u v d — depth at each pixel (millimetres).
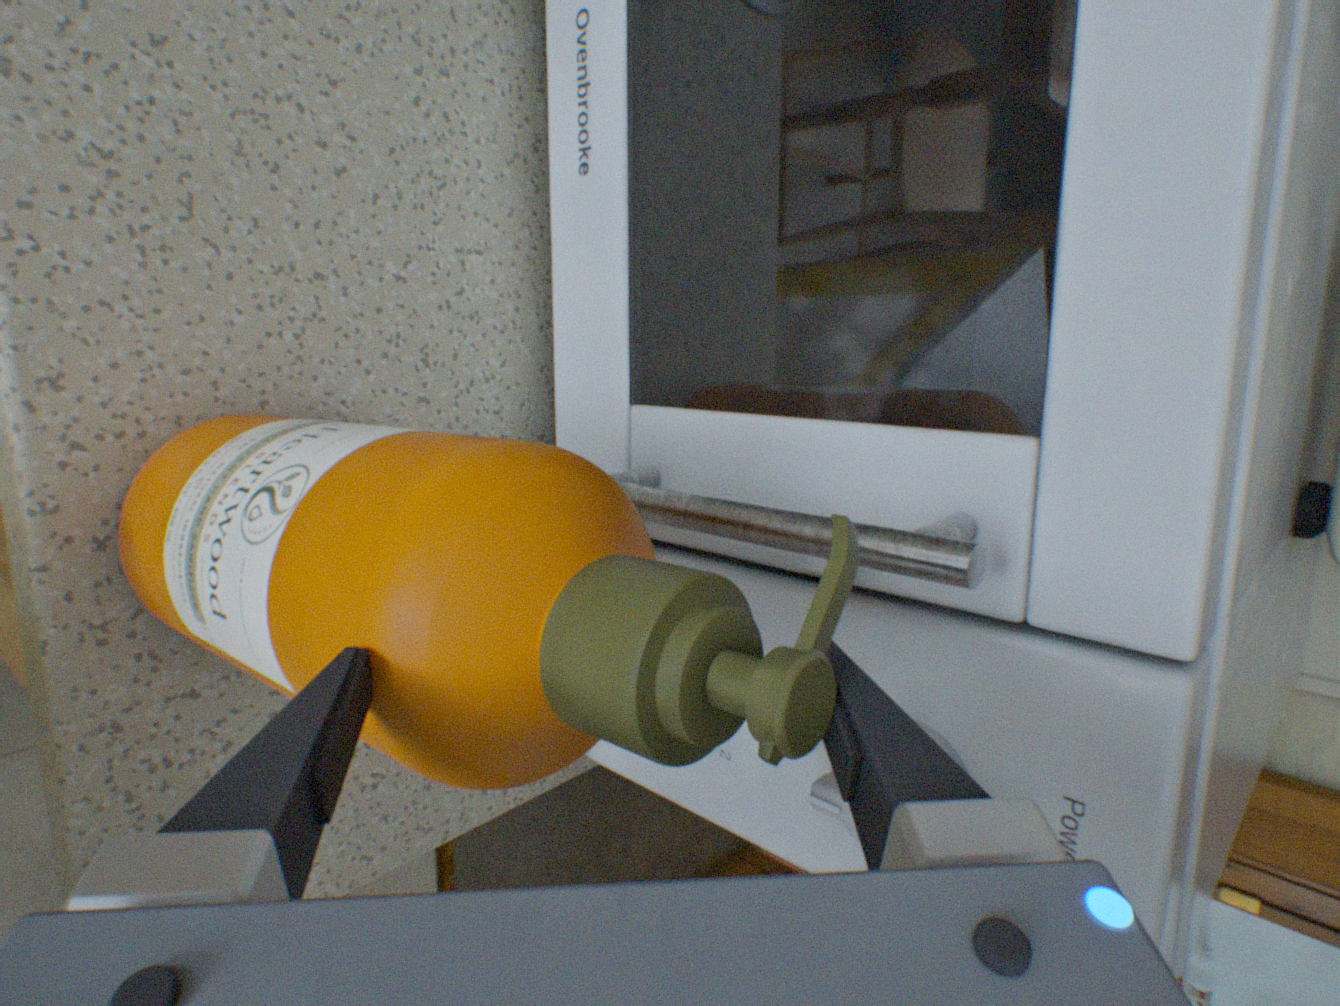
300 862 125
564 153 340
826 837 294
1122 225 205
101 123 244
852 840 287
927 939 92
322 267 298
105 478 256
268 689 302
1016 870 100
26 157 232
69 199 241
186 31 257
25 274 235
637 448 334
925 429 250
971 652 248
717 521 252
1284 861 549
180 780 283
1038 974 89
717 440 304
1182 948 250
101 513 256
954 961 90
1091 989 88
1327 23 229
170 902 102
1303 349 286
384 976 86
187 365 269
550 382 382
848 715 144
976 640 246
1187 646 208
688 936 91
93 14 239
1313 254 273
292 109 283
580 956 89
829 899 96
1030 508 231
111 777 268
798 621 290
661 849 1962
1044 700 235
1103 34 203
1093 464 217
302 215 290
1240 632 252
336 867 332
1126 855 225
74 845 263
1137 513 212
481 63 335
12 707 987
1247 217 189
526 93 353
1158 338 203
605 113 321
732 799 324
